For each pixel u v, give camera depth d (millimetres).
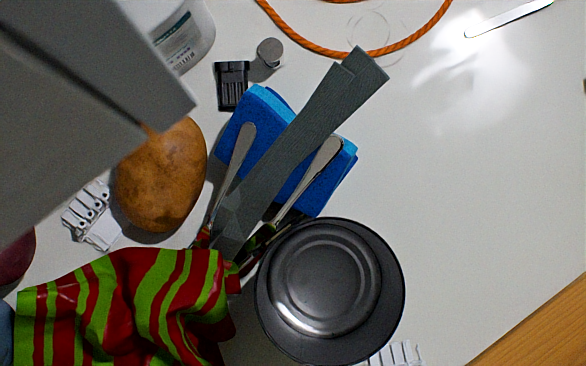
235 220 872
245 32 932
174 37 789
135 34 241
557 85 927
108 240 911
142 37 247
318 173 845
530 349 892
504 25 931
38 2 182
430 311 915
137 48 252
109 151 330
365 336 819
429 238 919
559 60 929
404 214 920
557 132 924
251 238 891
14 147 249
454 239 919
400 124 926
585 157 923
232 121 857
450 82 928
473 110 926
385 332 743
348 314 911
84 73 240
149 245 919
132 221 883
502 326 914
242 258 903
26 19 186
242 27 932
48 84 223
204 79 929
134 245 920
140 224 880
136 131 332
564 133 924
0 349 845
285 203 863
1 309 878
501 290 916
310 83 928
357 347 784
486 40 930
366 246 915
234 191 868
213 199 922
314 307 912
